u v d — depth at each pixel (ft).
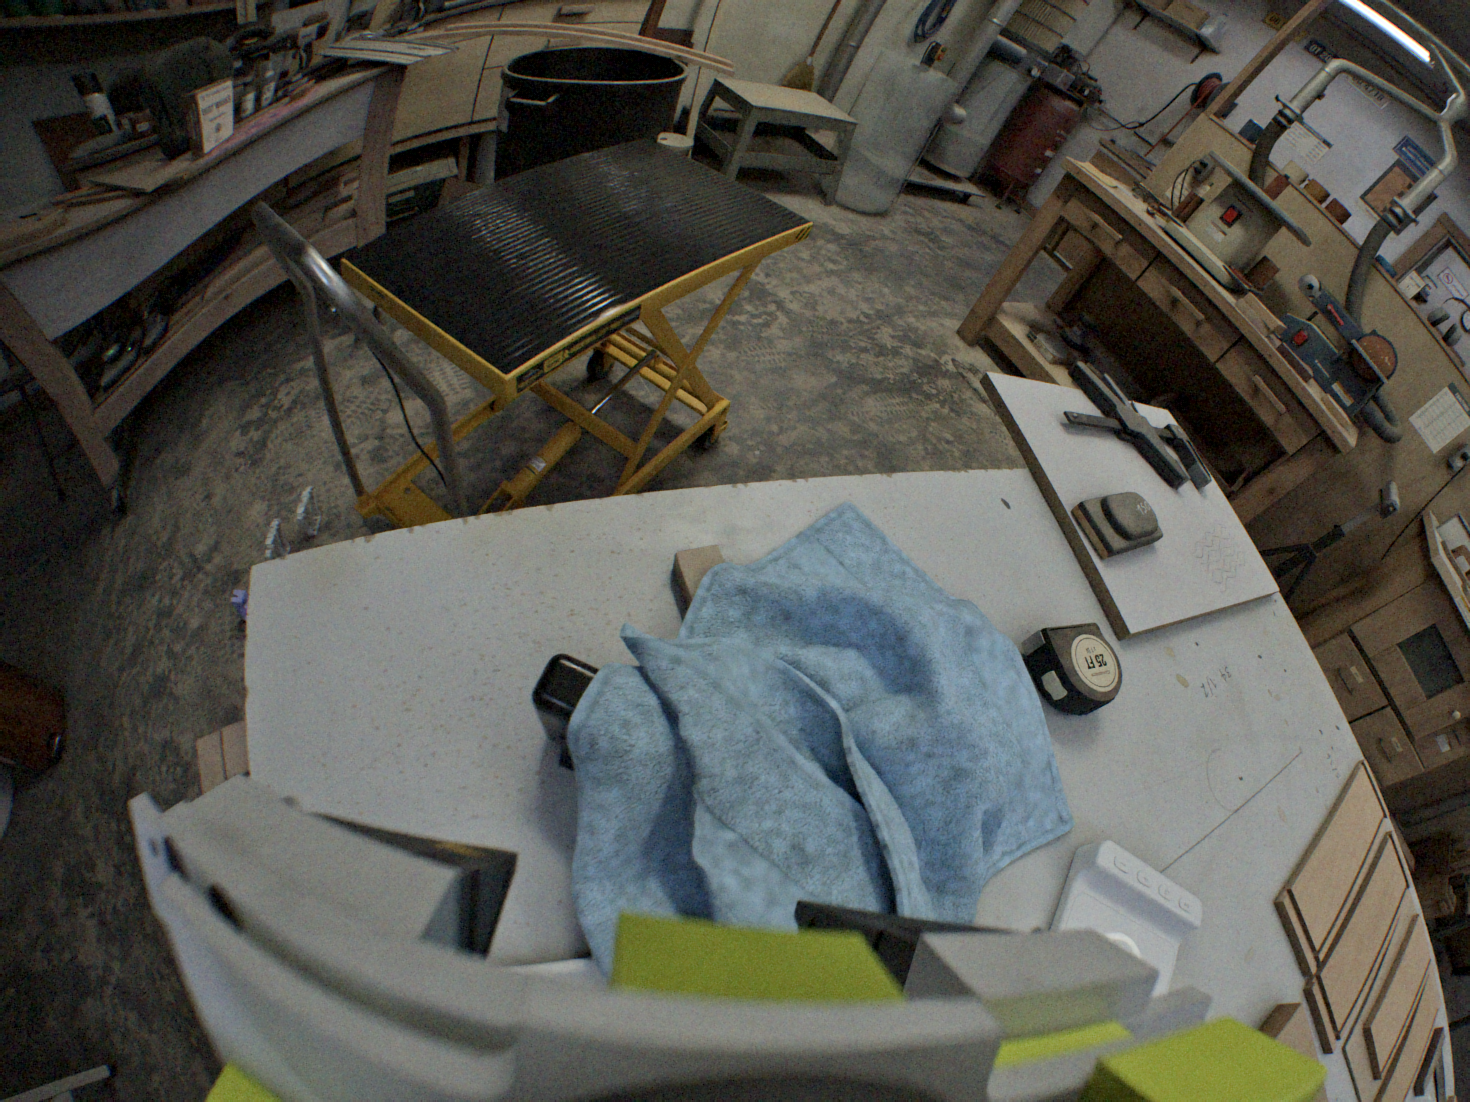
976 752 1.121
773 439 4.866
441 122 3.156
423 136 3.143
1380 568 6.055
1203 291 4.956
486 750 0.886
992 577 1.756
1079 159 11.180
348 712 0.751
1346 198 7.863
